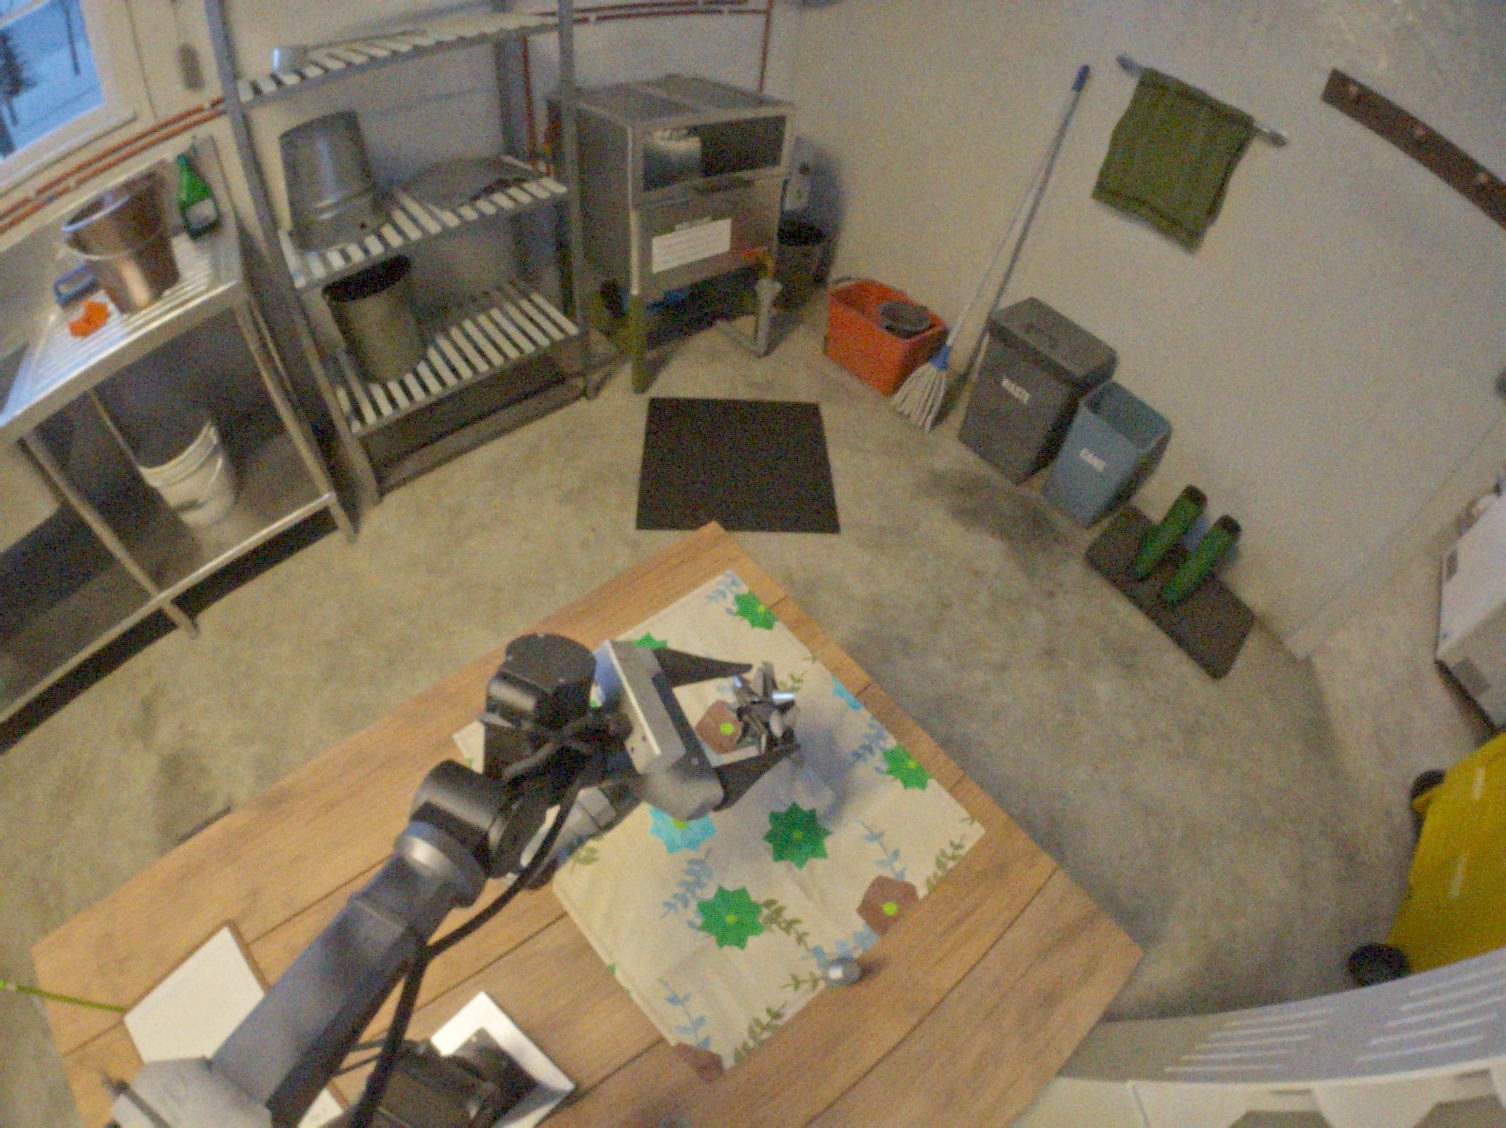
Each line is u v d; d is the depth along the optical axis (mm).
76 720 1194
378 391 1680
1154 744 1570
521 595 1668
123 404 1330
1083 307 1920
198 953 448
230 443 1628
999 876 630
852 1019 531
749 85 2168
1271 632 1857
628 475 1967
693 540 866
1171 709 1642
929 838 652
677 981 540
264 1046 168
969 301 1953
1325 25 844
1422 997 329
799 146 1856
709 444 2071
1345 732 1627
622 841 620
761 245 2086
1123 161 1457
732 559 853
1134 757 1543
